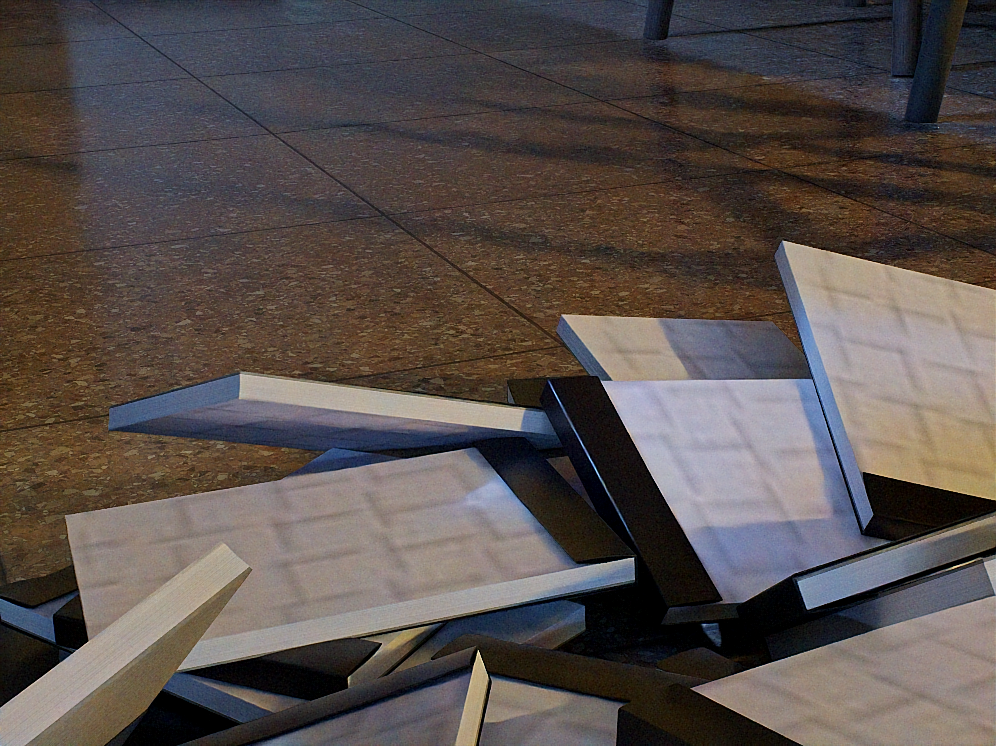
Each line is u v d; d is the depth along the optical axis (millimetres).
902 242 1100
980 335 731
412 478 612
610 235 1133
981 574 416
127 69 1804
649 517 585
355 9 2206
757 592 576
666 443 622
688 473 613
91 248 1132
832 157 1336
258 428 637
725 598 568
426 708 419
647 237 1126
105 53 1909
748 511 607
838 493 631
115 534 579
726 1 2195
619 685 469
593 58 1804
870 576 462
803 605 461
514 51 1859
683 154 1359
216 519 587
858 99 1556
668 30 1975
